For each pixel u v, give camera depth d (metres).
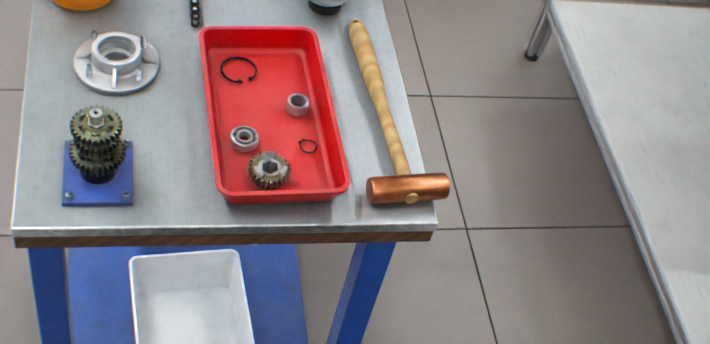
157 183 1.151
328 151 1.222
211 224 1.127
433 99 2.633
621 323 2.261
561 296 2.282
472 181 2.466
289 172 1.167
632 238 2.437
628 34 2.590
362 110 1.288
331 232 1.169
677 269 2.090
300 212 1.161
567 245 2.386
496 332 2.185
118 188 1.129
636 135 2.339
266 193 1.125
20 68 2.446
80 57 1.245
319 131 1.248
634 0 3.095
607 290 2.317
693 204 2.224
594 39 2.549
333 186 1.191
